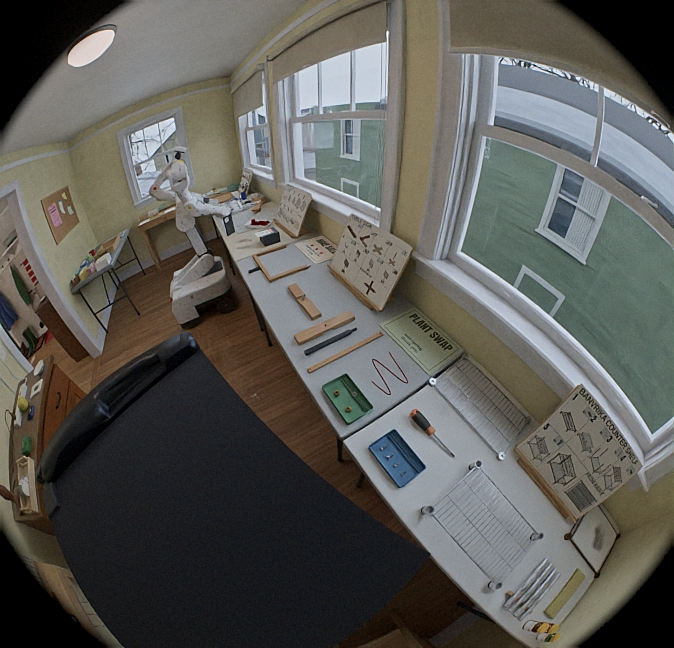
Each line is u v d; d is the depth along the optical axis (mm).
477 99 454
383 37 408
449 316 949
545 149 375
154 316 2148
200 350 377
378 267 1038
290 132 1445
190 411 301
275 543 195
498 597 290
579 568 230
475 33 213
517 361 719
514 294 702
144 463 237
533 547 379
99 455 224
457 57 335
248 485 240
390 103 641
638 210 210
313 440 1396
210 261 1873
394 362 891
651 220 182
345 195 1309
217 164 2615
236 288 2407
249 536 197
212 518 206
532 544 388
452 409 754
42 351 1719
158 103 1487
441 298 949
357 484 1136
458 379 822
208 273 2121
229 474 247
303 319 1042
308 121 1215
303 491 240
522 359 682
